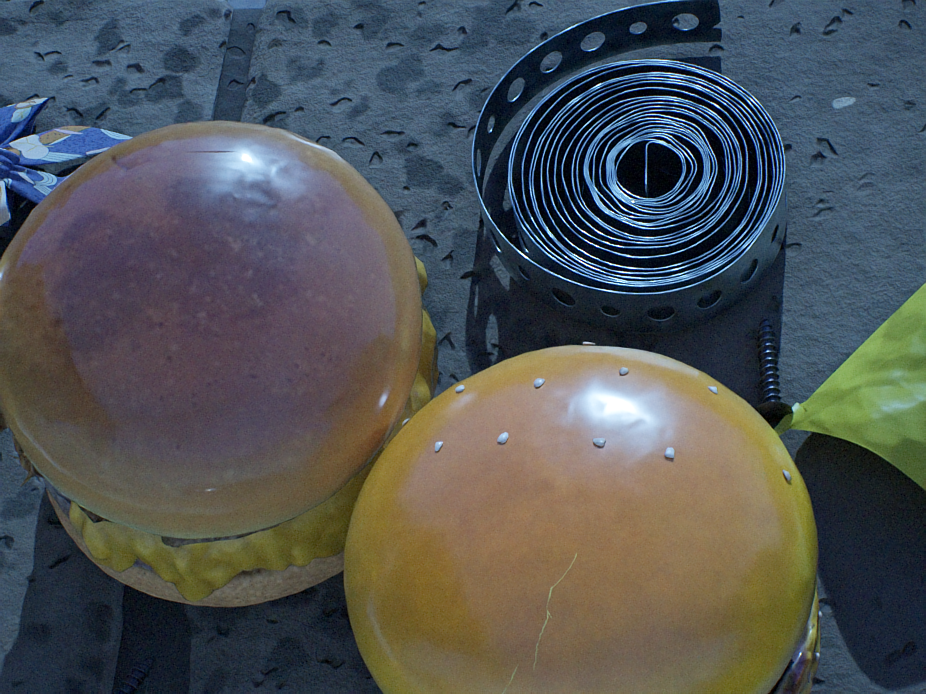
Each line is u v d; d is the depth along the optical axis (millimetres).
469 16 735
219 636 646
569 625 541
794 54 712
